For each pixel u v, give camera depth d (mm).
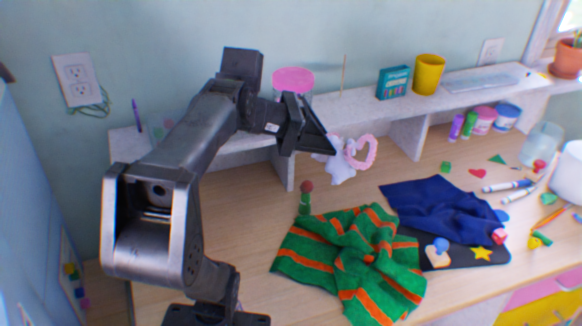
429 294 821
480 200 1023
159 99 956
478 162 1146
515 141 1227
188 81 955
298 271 849
